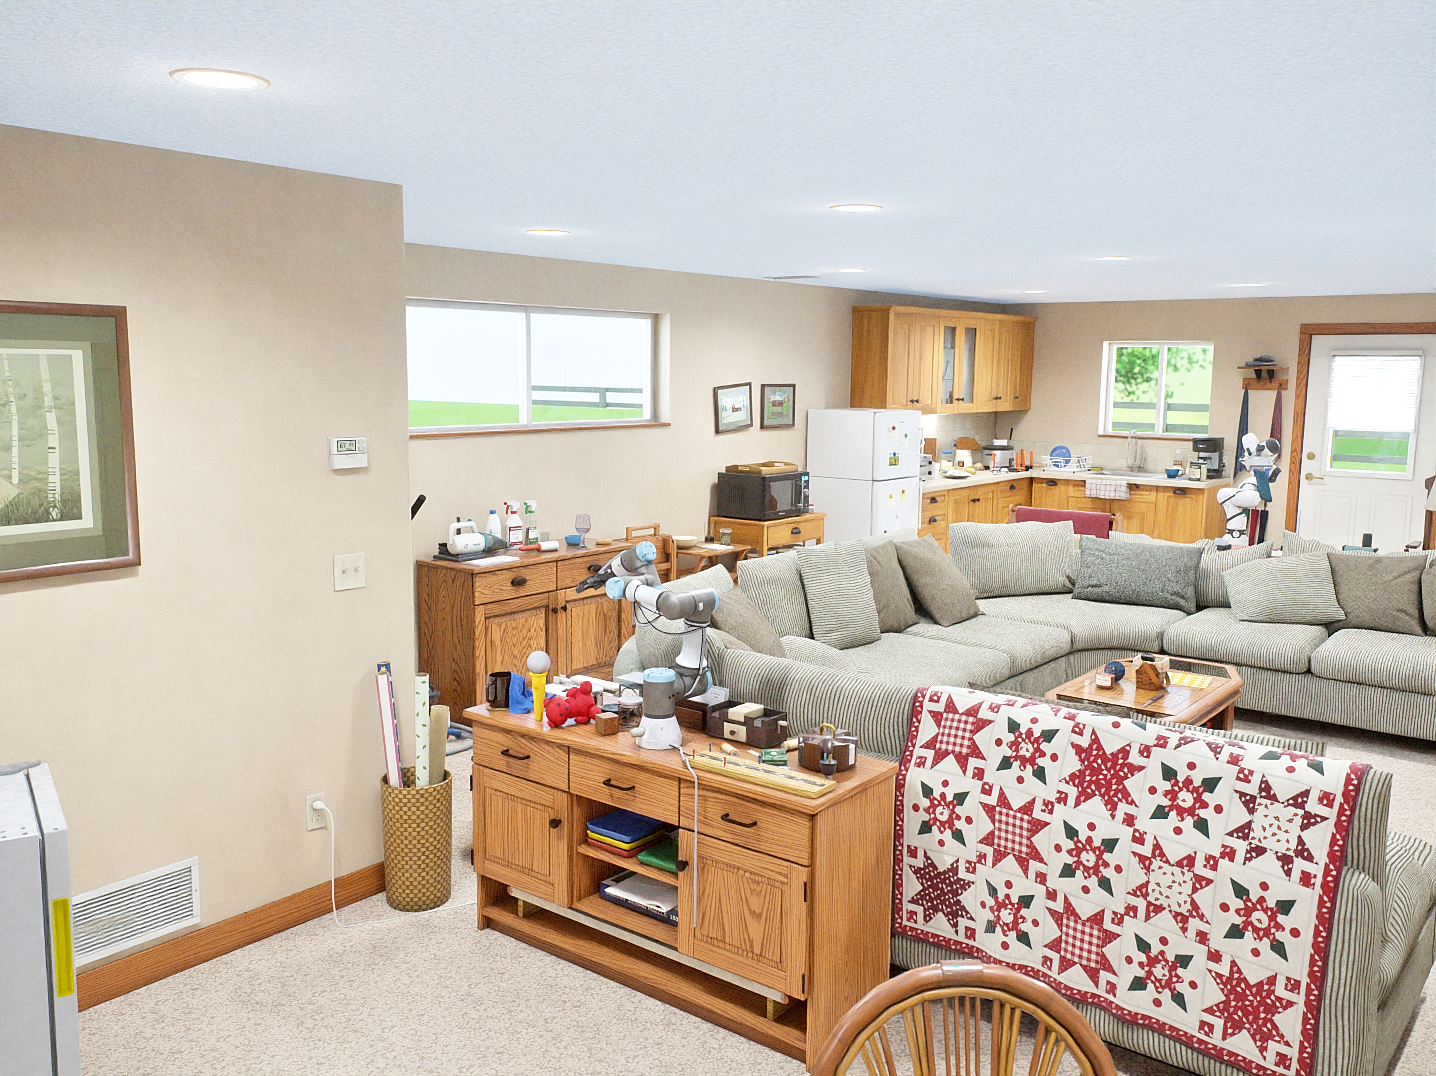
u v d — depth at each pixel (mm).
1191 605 6751
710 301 7781
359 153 3387
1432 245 5591
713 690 3621
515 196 4218
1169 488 9657
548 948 3750
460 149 3298
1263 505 9813
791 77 2425
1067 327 10646
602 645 6650
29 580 3197
